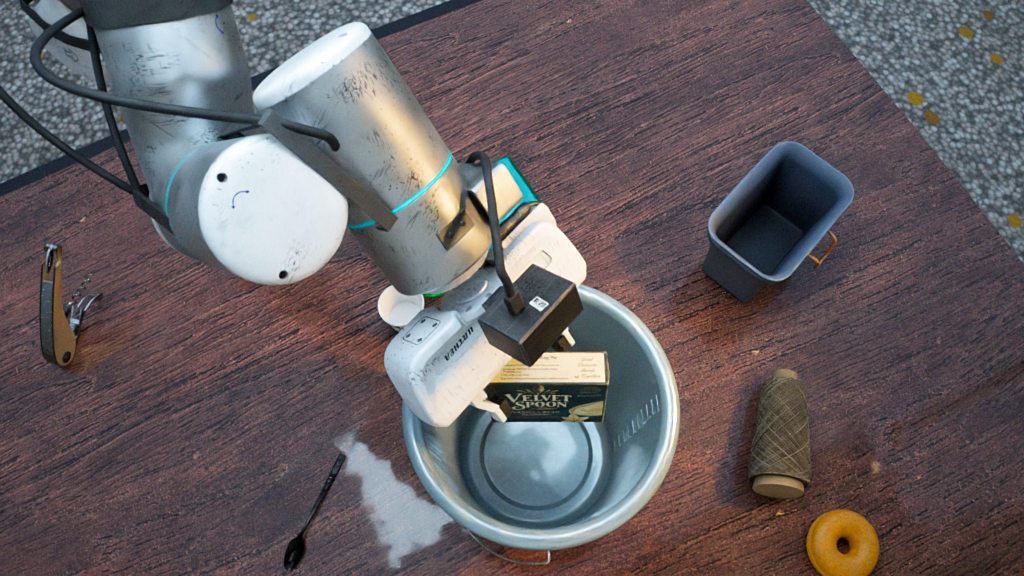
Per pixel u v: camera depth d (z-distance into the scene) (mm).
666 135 1219
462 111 1241
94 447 1016
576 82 1264
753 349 1070
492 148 1211
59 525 971
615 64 1279
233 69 549
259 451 1014
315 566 953
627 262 1127
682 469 1002
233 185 458
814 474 997
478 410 1030
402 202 530
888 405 1034
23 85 2324
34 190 1188
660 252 1134
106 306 1103
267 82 502
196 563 954
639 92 1255
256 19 2416
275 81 490
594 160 1200
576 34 1307
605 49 1293
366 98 499
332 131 499
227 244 461
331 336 1082
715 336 1079
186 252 564
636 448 856
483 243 571
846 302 1098
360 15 2416
